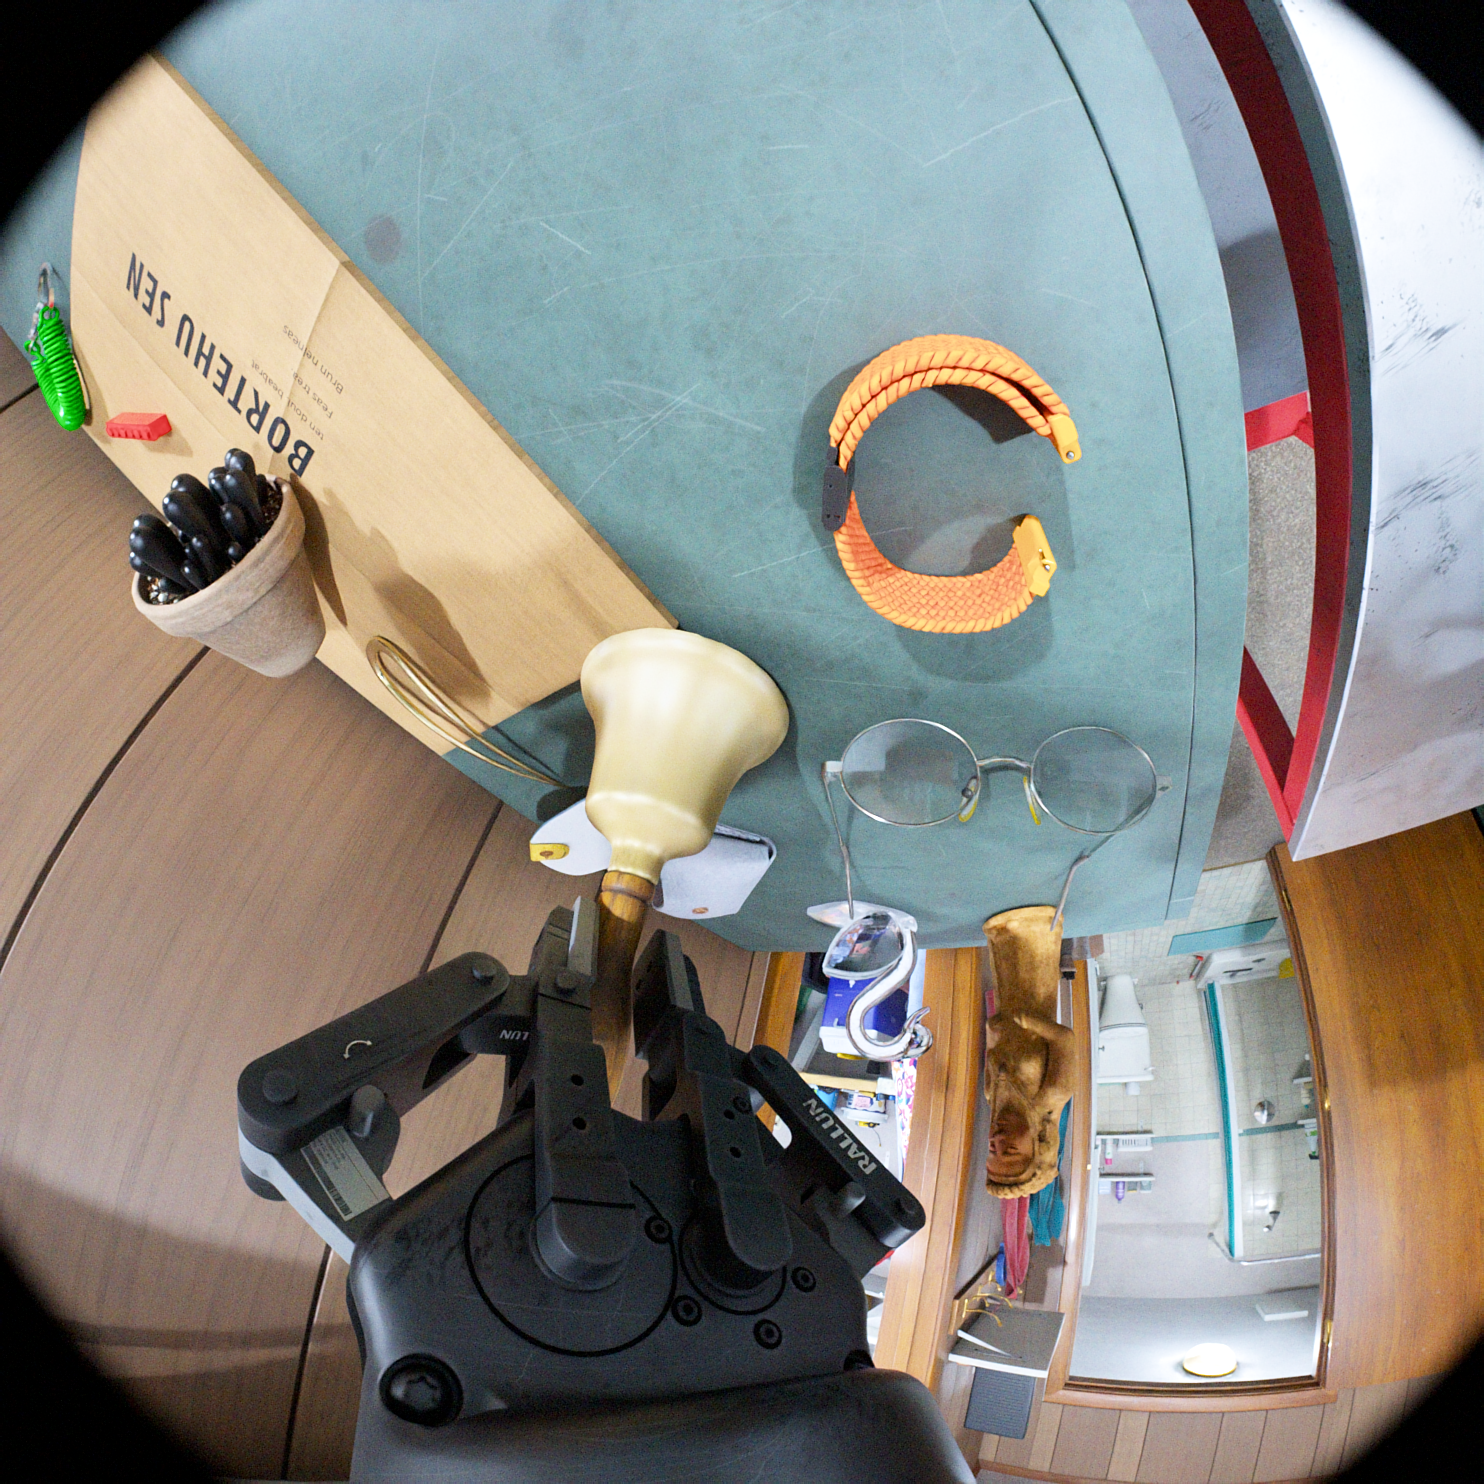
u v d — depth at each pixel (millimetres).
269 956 176
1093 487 101
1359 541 120
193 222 51
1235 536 99
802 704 184
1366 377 79
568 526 135
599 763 160
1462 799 182
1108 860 232
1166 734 156
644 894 148
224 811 173
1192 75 155
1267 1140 2062
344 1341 116
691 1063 99
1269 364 342
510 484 126
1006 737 176
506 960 291
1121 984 3034
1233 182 220
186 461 120
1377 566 118
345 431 113
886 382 77
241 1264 100
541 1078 70
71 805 107
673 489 126
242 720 188
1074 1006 1721
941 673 159
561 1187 51
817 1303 55
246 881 176
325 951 201
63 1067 74
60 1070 72
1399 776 189
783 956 521
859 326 86
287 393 101
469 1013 77
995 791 203
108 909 114
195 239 56
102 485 119
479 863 294
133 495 135
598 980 129
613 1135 66
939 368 75
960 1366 722
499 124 55
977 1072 1046
